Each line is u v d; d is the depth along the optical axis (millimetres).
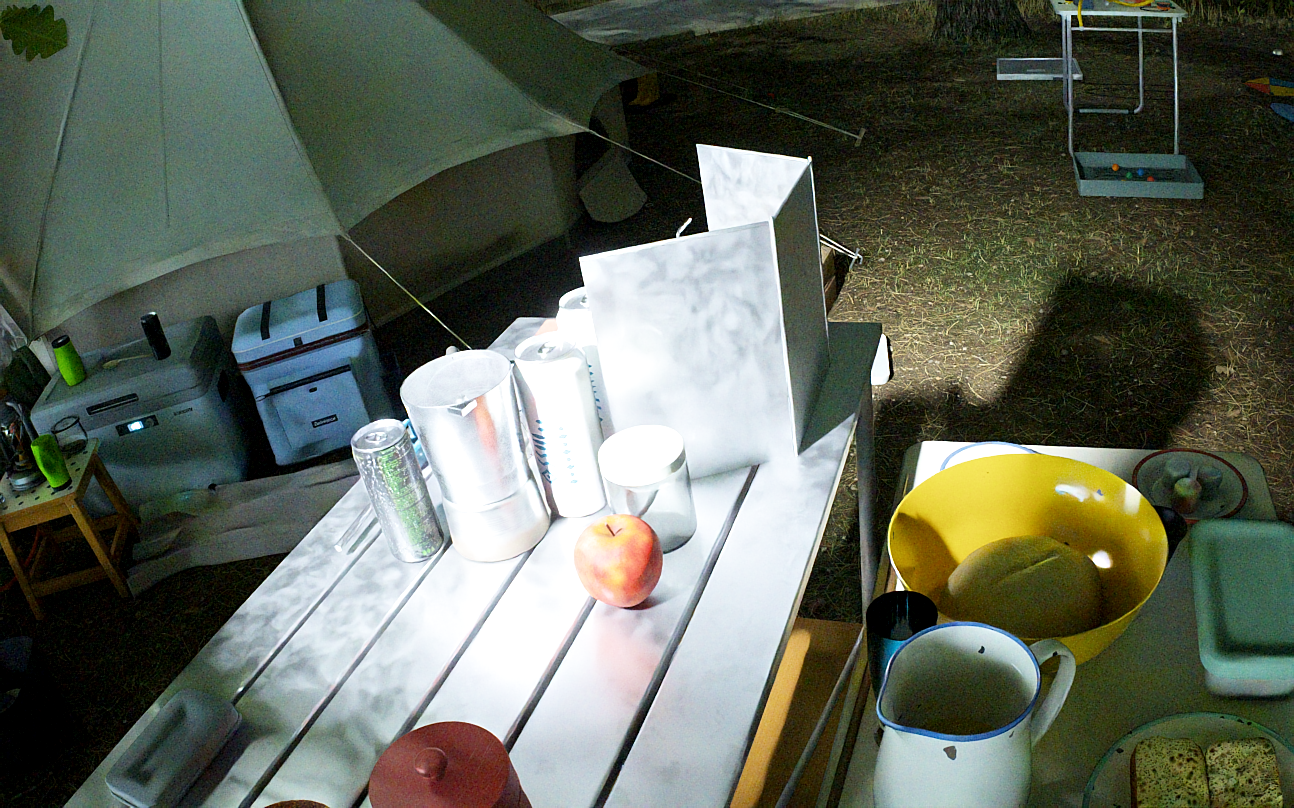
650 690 657
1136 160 3664
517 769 602
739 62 6949
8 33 1071
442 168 3110
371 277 3133
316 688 696
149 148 2905
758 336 823
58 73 2933
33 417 2203
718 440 867
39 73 2903
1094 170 3701
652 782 577
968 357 2521
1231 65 5299
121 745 648
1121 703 663
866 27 7742
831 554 1911
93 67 2985
